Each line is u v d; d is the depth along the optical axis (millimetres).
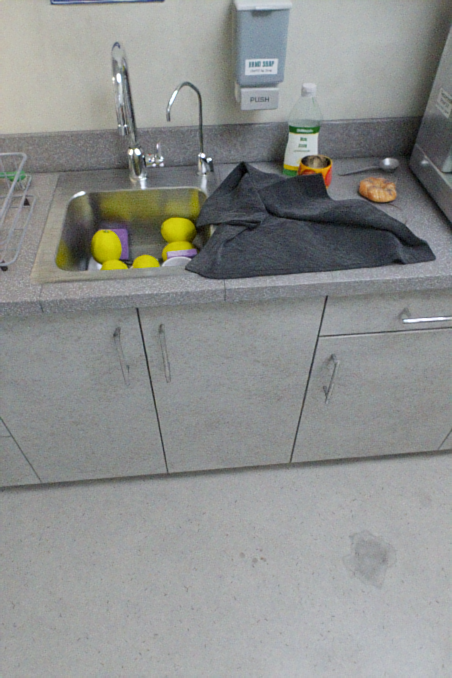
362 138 1237
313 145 1146
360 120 1204
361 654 1256
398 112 1212
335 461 1642
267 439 1403
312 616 1318
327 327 1057
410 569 1400
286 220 1040
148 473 1496
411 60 1122
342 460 1645
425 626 1299
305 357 1130
